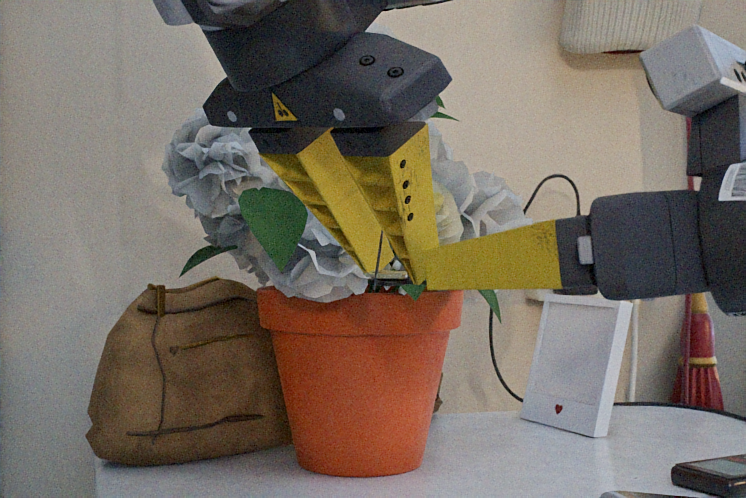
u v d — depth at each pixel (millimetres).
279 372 794
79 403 1039
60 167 1031
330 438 761
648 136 1200
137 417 780
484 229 808
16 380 1023
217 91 506
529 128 1161
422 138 467
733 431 949
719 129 422
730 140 420
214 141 669
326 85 440
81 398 1040
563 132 1172
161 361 800
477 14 1143
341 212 524
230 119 511
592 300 959
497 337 1155
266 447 859
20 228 1022
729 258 404
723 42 421
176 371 805
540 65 1164
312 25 446
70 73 1032
